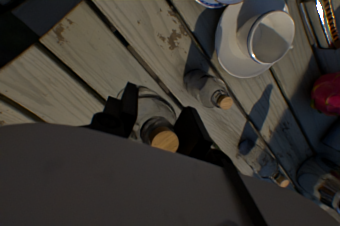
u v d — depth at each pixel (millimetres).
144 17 264
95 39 259
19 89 258
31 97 265
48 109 276
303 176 457
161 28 275
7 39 827
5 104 261
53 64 257
